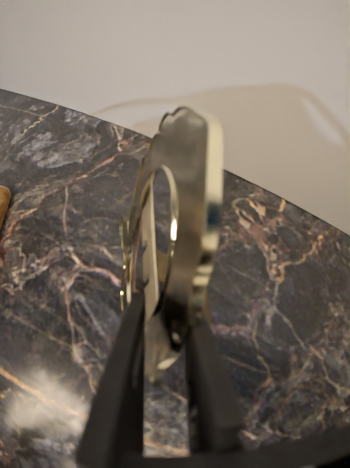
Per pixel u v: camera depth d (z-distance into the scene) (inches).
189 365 3.01
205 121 2.69
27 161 10.78
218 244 8.96
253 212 9.56
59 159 10.76
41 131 11.73
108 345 7.40
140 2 6.13
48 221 9.32
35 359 7.05
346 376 6.79
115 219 9.37
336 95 5.69
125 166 10.51
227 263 8.65
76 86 10.81
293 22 4.76
